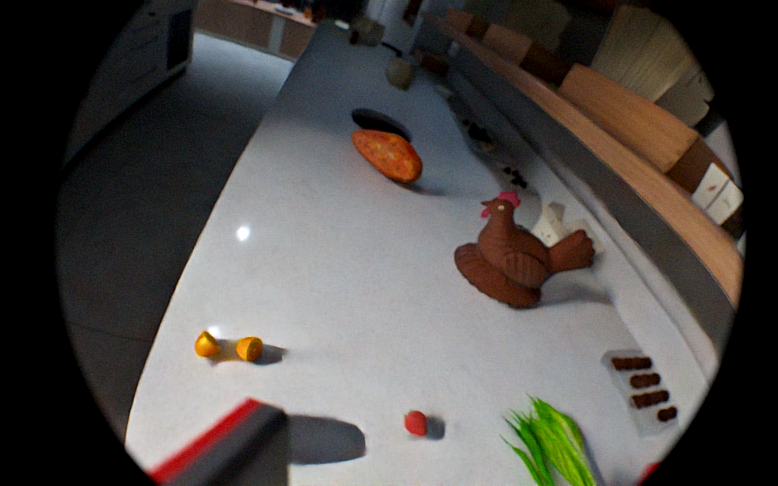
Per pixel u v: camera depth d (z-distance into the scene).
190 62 2.468
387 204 0.600
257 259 0.388
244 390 0.275
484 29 1.218
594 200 0.801
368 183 0.627
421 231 0.580
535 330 0.505
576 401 0.425
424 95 1.351
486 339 0.447
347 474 0.258
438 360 0.388
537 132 1.067
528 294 0.520
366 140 0.653
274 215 0.456
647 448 0.403
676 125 0.407
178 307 0.302
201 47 3.091
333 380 0.318
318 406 0.292
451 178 0.812
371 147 0.640
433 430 0.319
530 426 0.360
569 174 0.900
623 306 0.656
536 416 0.381
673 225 0.343
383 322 0.397
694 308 0.520
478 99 1.487
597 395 0.450
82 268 1.055
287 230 0.445
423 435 0.291
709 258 0.295
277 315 0.345
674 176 0.425
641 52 0.501
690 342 0.511
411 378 0.355
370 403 0.315
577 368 0.478
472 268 0.517
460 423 0.337
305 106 0.776
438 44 2.043
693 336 0.509
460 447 0.316
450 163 0.885
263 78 3.068
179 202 1.515
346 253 0.459
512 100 1.243
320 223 0.484
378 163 0.639
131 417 0.215
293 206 0.487
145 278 1.165
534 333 0.499
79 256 1.079
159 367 0.255
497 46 0.952
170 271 1.238
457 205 0.715
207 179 1.717
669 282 0.581
